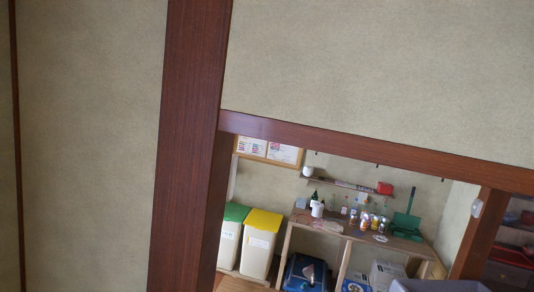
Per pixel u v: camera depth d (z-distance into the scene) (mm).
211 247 723
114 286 738
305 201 2931
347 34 508
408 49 492
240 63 558
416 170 524
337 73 524
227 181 741
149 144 635
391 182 2714
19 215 749
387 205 2764
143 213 675
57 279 776
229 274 2761
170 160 623
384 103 517
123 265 718
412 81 500
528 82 465
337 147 546
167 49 575
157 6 570
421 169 522
